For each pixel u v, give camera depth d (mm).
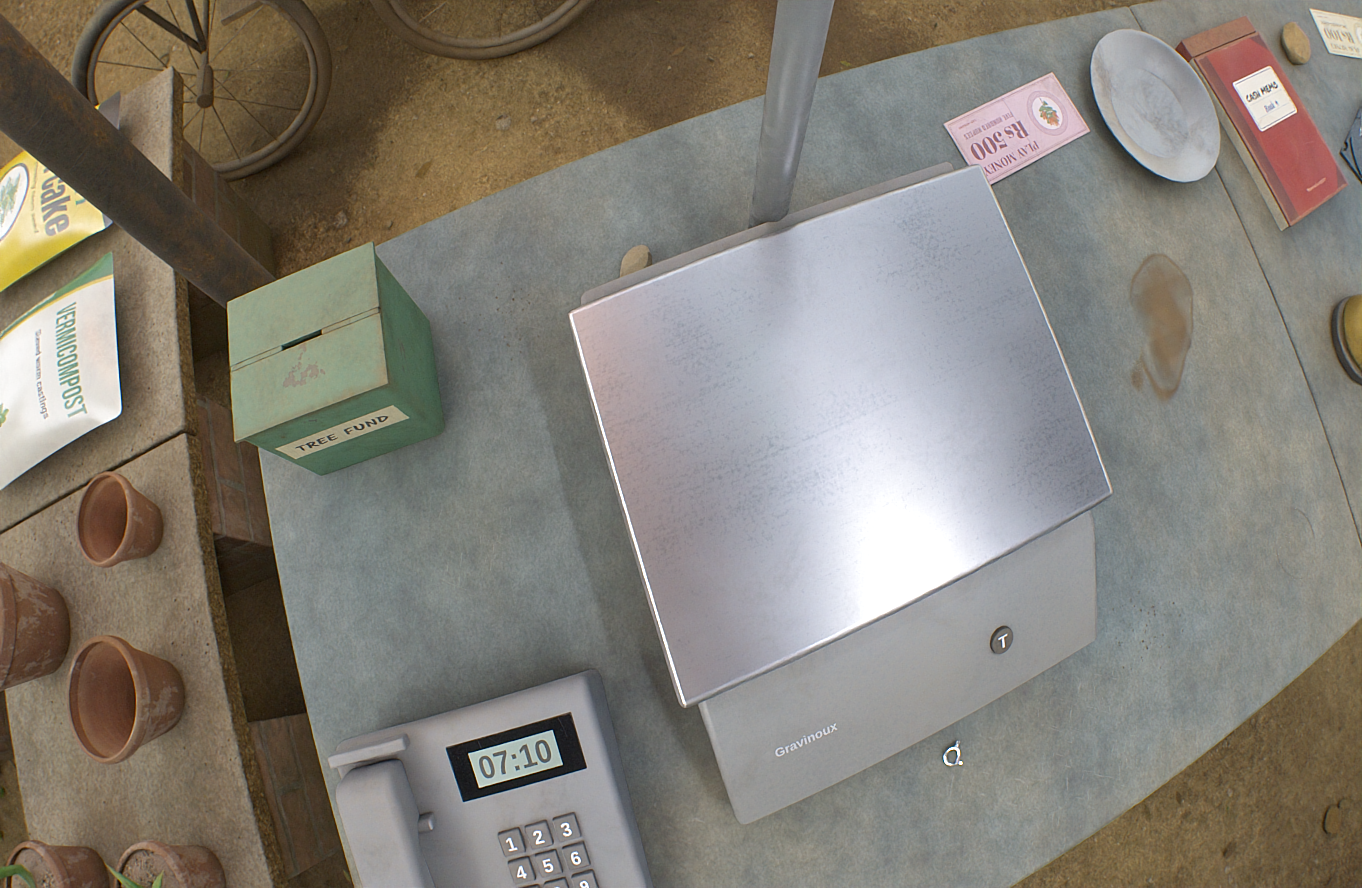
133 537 801
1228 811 1287
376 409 455
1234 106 613
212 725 837
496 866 433
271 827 846
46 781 801
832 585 420
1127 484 544
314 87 1409
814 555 424
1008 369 450
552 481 535
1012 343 454
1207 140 605
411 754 424
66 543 879
